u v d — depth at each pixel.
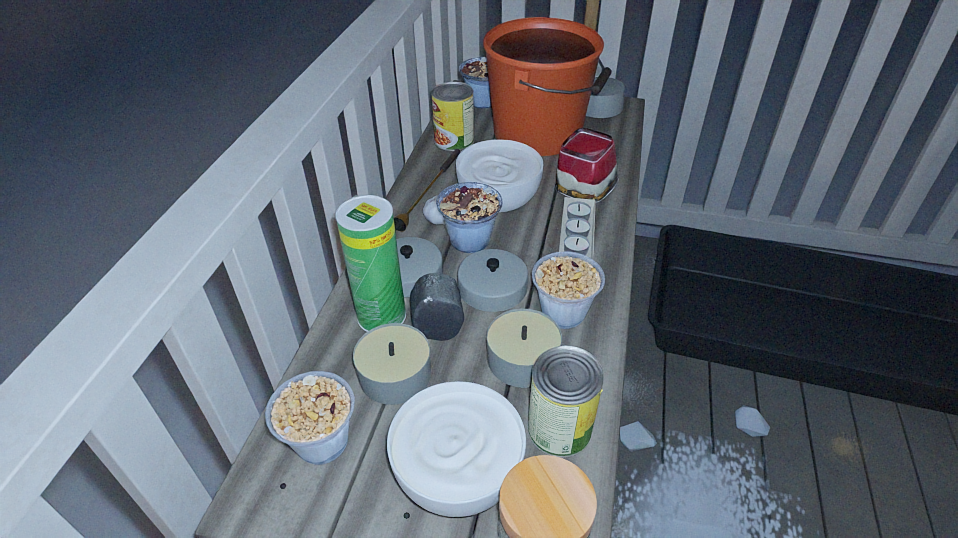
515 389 0.746
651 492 1.410
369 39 1.000
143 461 0.619
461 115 1.094
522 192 0.951
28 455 0.451
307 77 0.902
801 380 1.605
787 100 1.606
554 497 0.537
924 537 1.315
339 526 0.624
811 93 1.576
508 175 0.975
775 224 1.851
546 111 1.049
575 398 0.616
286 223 0.858
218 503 0.643
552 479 0.550
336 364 0.778
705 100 1.658
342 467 0.673
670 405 1.583
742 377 1.644
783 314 1.785
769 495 1.399
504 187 0.934
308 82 0.890
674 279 1.899
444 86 1.116
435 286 0.768
